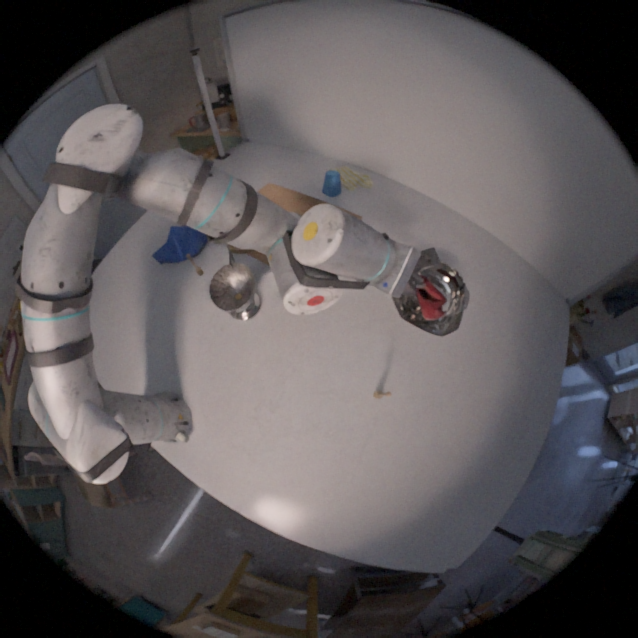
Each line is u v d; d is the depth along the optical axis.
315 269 0.367
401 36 0.193
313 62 0.429
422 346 0.621
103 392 0.312
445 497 0.466
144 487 1.147
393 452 0.528
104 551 0.670
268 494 0.491
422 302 0.564
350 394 0.583
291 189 0.829
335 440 0.544
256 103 0.727
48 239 0.106
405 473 0.505
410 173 0.779
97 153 0.103
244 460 0.524
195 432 0.545
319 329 0.640
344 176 0.844
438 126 0.509
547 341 0.614
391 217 0.777
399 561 0.383
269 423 0.559
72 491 0.955
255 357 0.616
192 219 0.288
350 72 0.438
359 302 0.665
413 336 0.631
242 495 0.487
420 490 0.482
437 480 0.489
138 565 0.722
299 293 0.367
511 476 0.458
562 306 0.665
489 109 0.320
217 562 0.931
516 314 0.652
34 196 0.514
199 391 0.584
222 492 0.487
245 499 0.482
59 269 0.128
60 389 0.145
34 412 0.152
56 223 0.108
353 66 0.405
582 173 0.229
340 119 0.684
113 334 0.637
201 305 0.667
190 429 0.543
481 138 0.447
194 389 0.585
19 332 0.601
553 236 0.534
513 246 0.734
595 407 1.180
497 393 0.565
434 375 0.594
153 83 0.680
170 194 0.236
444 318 0.647
